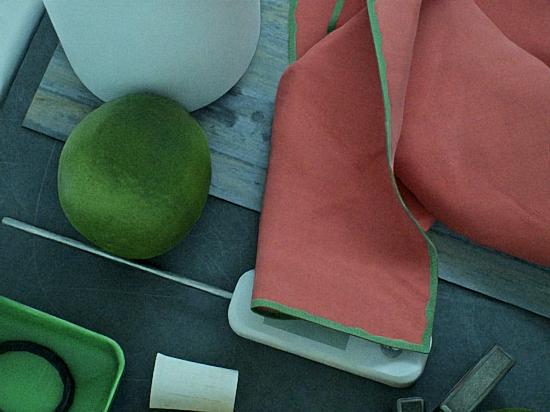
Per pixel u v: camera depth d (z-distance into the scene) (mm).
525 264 575
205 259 576
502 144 560
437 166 565
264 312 542
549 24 589
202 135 544
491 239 560
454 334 568
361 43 583
